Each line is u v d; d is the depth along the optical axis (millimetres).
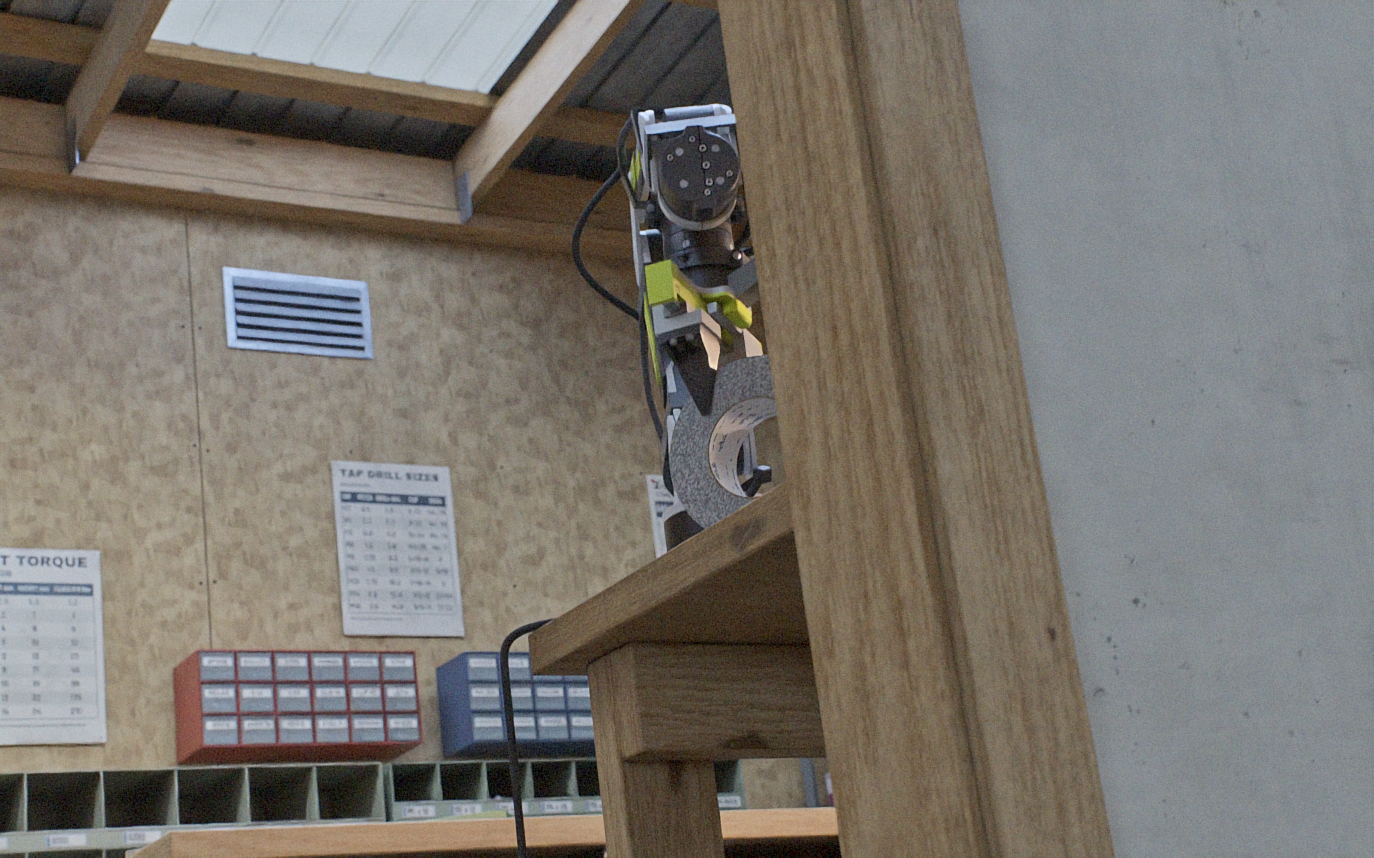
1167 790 1050
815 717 1811
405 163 5481
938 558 1026
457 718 5018
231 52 5050
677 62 5411
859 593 1063
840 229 1095
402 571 5175
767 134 1159
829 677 1081
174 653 4840
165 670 4818
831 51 1112
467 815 3077
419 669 5123
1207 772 1067
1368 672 1145
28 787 4430
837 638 1077
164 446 4991
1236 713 1089
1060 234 1141
